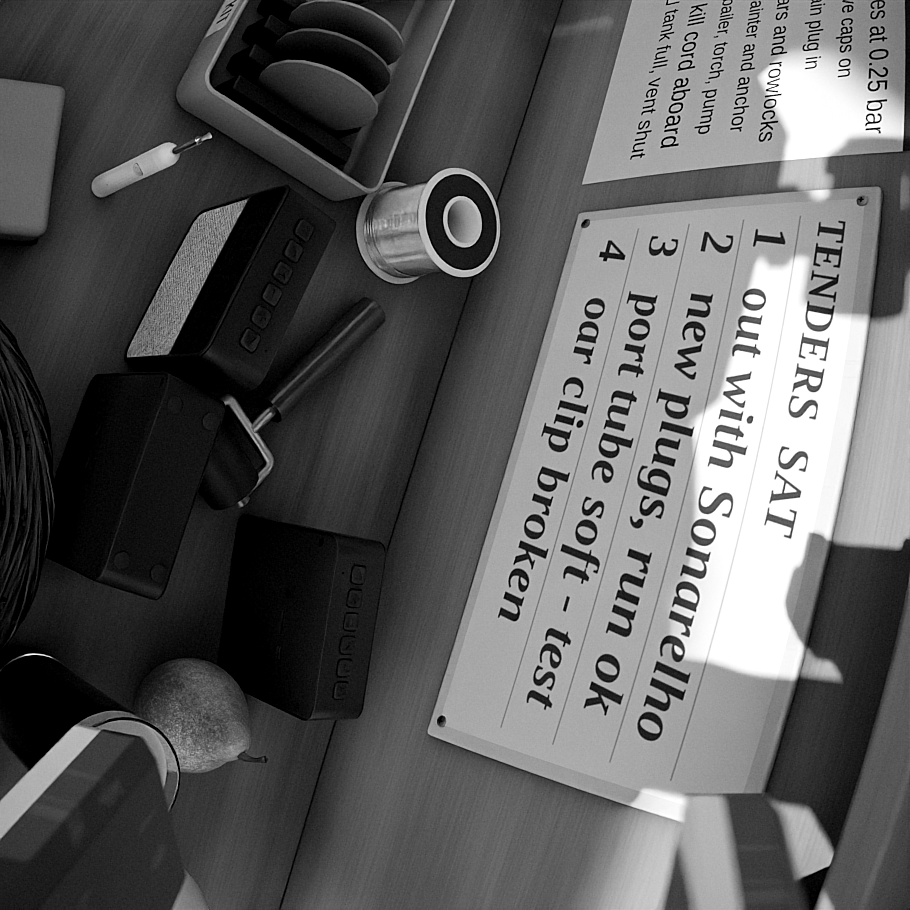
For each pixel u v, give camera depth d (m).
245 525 0.603
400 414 0.702
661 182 0.644
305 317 0.639
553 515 0.599
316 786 0.668
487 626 0.603
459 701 0.596
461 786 0.581
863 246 0.505
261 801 0.632
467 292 0.742
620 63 0.718
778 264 0.543
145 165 0.468
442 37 0.705
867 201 0.511
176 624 0.583
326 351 0.625
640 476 0.563
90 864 0.068
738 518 0.507
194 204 0.572
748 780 0.447
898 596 0.434
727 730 0.466
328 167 0.589
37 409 0.442
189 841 0.591
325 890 0.625
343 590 0.535
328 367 0.625
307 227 0.502
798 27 0.600
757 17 0.631
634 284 0.618
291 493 0.640
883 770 0.251
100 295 0.533
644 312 0.604
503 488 0.636
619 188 0.671
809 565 0.468
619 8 0.746
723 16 0.656
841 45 0.567
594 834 0.504
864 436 0.478
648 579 0.534
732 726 0.465
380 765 0.634
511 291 0.711
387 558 0.702
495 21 0.744
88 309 0.529
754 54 0.621
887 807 0.245
